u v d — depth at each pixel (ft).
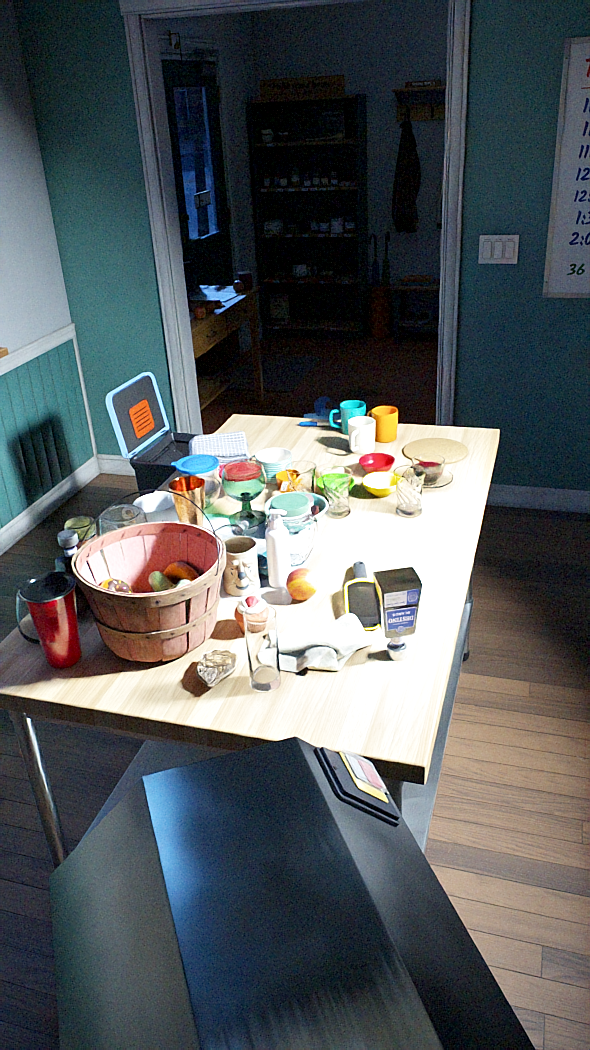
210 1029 2.402
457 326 11.938
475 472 7.495
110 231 12.811
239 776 3.291
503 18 10.027
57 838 5.901
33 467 13.061
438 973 2.655
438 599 5.673
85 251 13.094
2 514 12.412
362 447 7.952
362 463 7.588
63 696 4.950
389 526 6.657
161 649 5.069
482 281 11.545
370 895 2.774
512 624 10.163
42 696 4.961
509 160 10.734
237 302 15.799
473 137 10.730
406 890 2.997
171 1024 2.483
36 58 11.891
